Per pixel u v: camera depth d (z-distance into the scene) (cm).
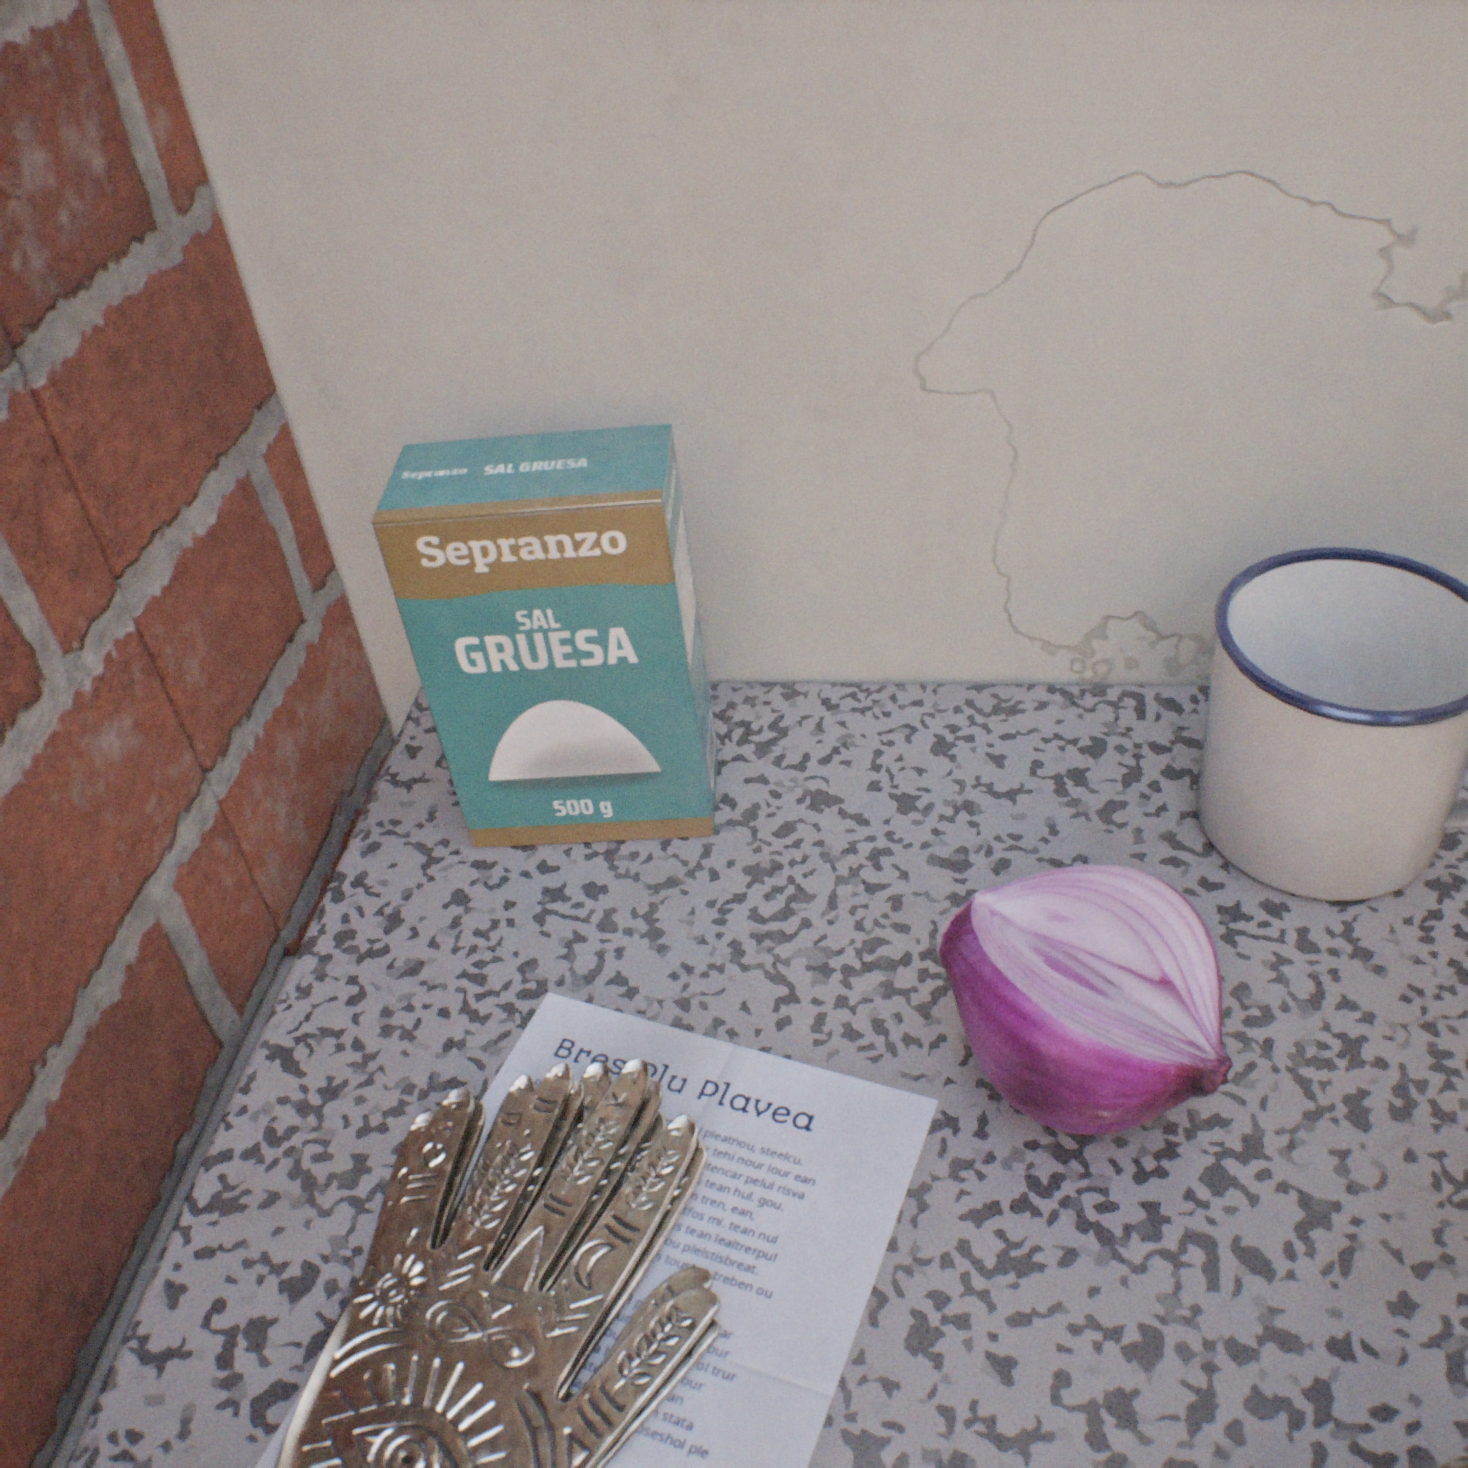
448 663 42.8
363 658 55.3
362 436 49.2
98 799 38.0
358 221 43.8
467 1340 33.4
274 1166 38.9
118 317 38.5
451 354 46.6
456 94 40.8
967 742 50.0
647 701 43.6
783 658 53.5
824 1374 33.0
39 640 35.4
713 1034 41.2
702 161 41.3
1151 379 44.1
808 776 49.4
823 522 49.2
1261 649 45.5
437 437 48.8
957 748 49.8
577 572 40.5
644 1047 41.0
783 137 40.5
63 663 36.4
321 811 51.7
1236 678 40.4
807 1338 33.7
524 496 39.7
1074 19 37.3
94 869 37.8
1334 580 44.0
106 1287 38.1
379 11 39.4
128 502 39.2
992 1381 32.5
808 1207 36.5
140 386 39.6
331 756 52.6
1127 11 37.0
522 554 40.1
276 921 48.6
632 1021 41.8
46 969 35.7
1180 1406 31.6
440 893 46.6
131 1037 39.5
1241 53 37.3
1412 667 44.3
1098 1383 32.2
